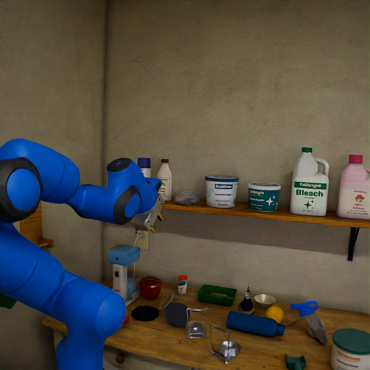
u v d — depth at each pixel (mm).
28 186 538
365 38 1381
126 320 1319
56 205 1546
